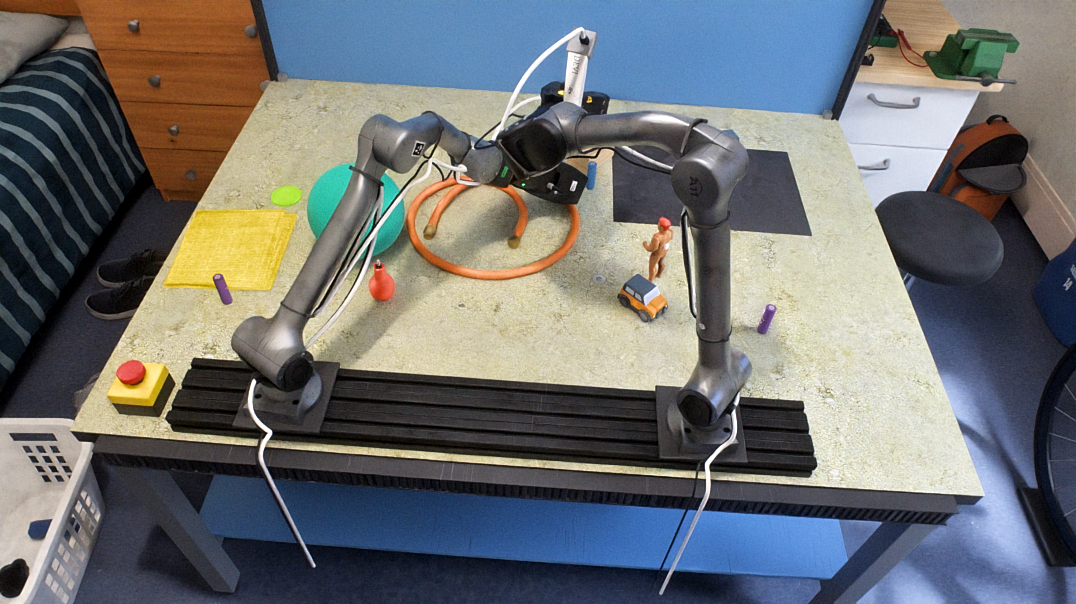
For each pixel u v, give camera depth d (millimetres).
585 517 1578
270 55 1738
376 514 1560
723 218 834
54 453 1707
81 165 2157
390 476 1081
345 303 1086
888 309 1354
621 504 1108
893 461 1130
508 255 1406
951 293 2435
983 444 2026
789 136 1729
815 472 1111
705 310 925
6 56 2081
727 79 1742
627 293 1305
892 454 1138
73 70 2174
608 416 1119
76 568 1670
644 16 1636
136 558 1699
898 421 1182
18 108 1995
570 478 1090
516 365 1226
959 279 1706
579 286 1358
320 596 1663
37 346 2109
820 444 1146
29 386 2012
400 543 1518
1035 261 2567
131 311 2187
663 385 1155
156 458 1087
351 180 1015
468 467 1094
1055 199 2564
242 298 1300
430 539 1527
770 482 1096
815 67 1704
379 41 1718
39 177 1977
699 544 1546
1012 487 1935
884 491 1098
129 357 1199
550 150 916
